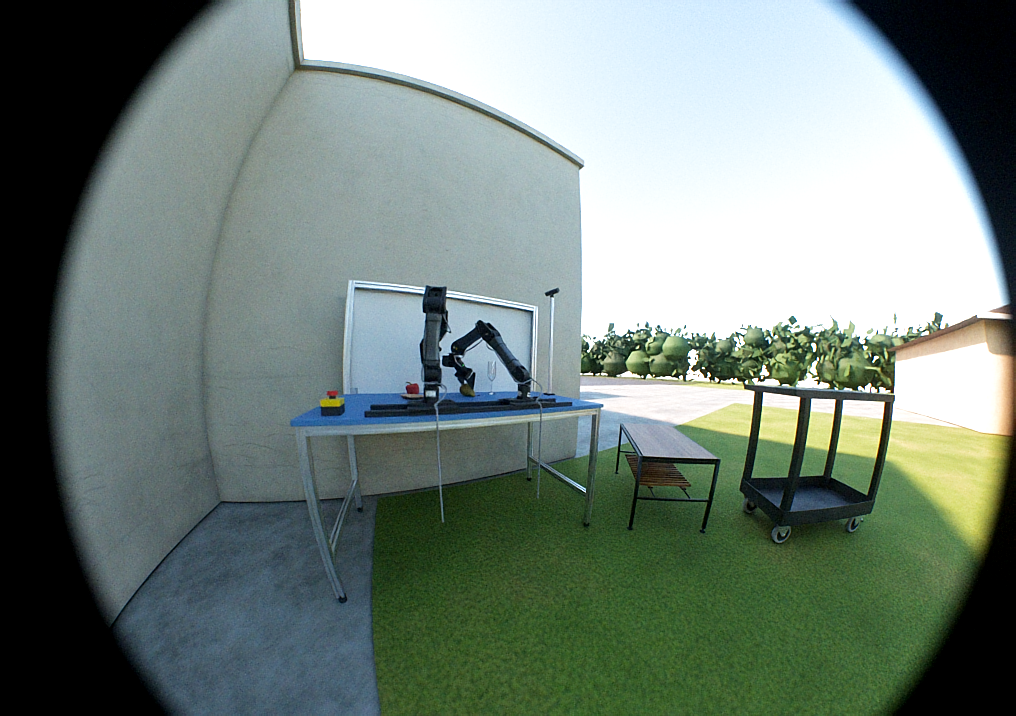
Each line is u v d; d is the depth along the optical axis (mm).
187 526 439
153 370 354
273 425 1024
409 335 1356
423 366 852
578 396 2402
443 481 1677
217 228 651
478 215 1685
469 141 1555
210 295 717
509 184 1807
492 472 1906
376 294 1229
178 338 514
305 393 1141
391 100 1134
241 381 895
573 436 2400
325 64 700
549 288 2117
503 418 914
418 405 780
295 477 1099
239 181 677
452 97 1365
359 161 1134
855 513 571
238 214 737
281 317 1023
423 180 1412
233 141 478
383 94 1084
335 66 755
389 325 1287
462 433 1747
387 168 1254
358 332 1193
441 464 1665
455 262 1626
